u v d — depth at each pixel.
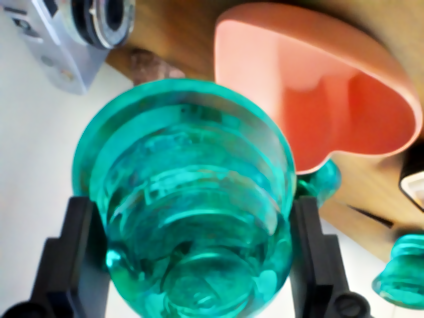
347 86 0.358
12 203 0.375
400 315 0.653
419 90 0.356
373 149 0.361
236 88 0.356
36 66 0.395
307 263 0.147
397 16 0.308
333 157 0.453
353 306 0.142
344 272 0.155
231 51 0.324
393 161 0.436
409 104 0.325
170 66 0.396
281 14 0.289
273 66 0.360
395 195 0.482
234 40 0.318
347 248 0.601
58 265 0.134
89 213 0.149
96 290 0.151
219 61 0.318
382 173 0.456
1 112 0.376
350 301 0.142
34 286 0.139
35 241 0.383
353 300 0.142
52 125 0.399
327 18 0.305
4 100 0.378
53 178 0.395
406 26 0.312
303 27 0.286
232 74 0.342
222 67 0.327
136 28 0.373
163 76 0.394
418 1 0.295
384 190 0.479
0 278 0.366
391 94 0.339
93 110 0.421
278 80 0.373
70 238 0.140
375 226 0.545
